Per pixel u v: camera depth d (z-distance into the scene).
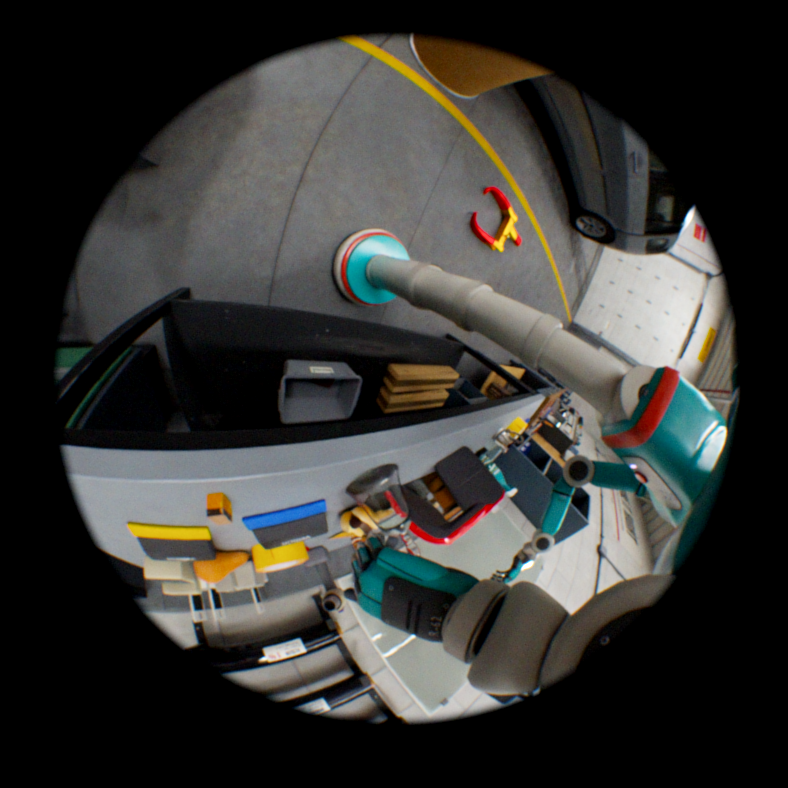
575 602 0.428
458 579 0.064
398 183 0.695
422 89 0.339
